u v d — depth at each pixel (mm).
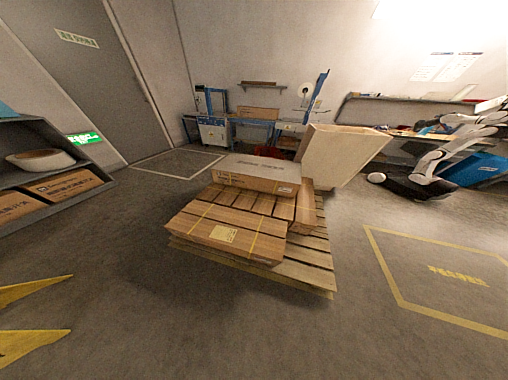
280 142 2437
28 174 1037
